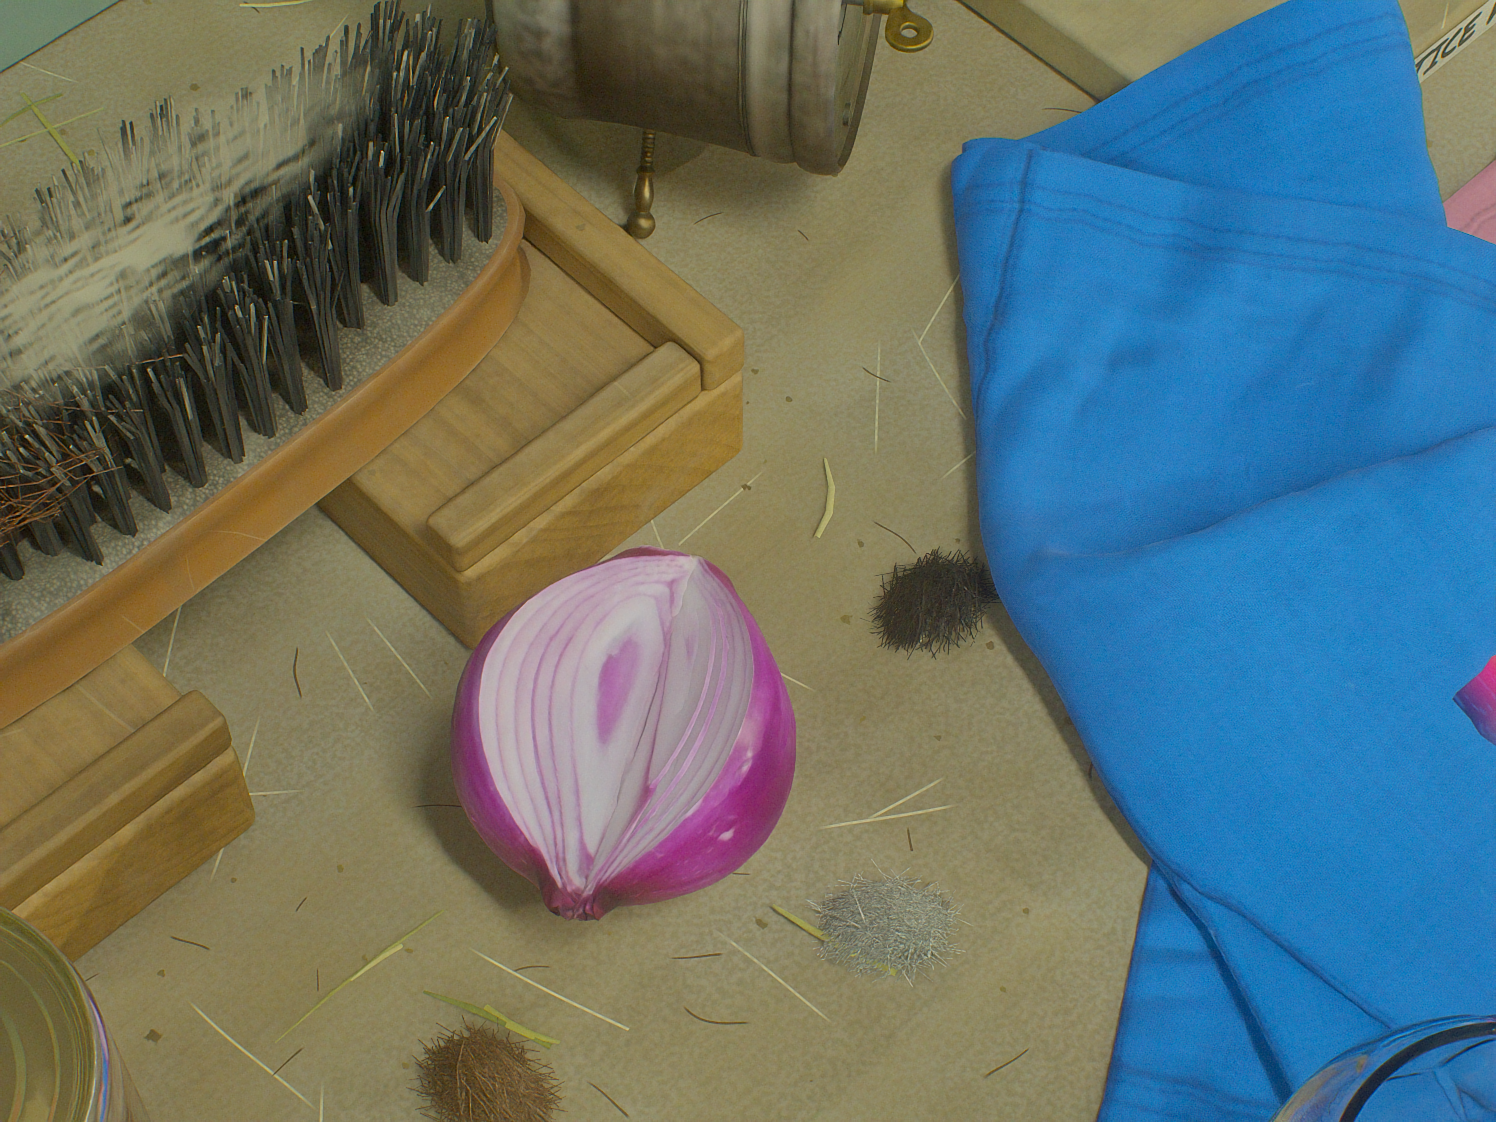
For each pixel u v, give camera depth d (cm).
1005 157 67.8
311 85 58.7
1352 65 67.7
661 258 68.4
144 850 56.7
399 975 57.6
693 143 70.5
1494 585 59.9
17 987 45.8
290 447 57.9
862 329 67.2
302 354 59.0
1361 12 68.0
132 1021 57.0
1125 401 64.4
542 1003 57.3
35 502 52.4
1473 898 57.0
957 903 58.5
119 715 57.4
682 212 69.3
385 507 60.5
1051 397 64.0
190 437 55.6
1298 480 63.3
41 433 53.2
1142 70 69.5
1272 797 58.0
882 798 60.0
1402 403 64.2
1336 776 58.2
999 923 58.3
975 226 67.2
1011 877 58.9
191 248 55.7
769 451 65.1
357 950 57.9
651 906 58.5
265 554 63.5
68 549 56.3
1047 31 71.0
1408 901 57.1
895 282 68.0
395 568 62.4
